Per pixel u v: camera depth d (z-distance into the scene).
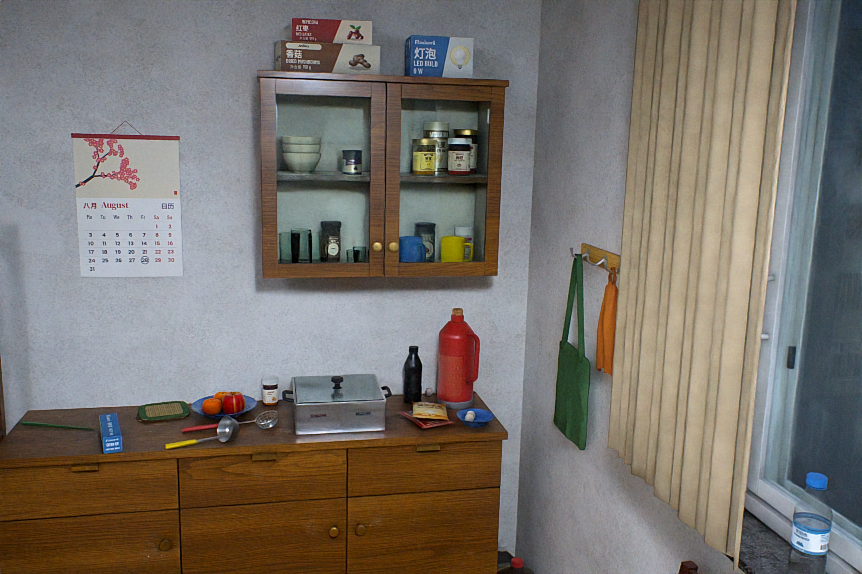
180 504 2.374
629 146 1.839
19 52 2.437
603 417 2.264
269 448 2.383
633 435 1.859
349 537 2.502
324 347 2.798
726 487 1.478
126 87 2.515
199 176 2.608
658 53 1.701
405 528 2.535
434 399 2.824
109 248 2.588
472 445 2.529
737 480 1.463
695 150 1.565
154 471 2.339
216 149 2.603
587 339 2.370
